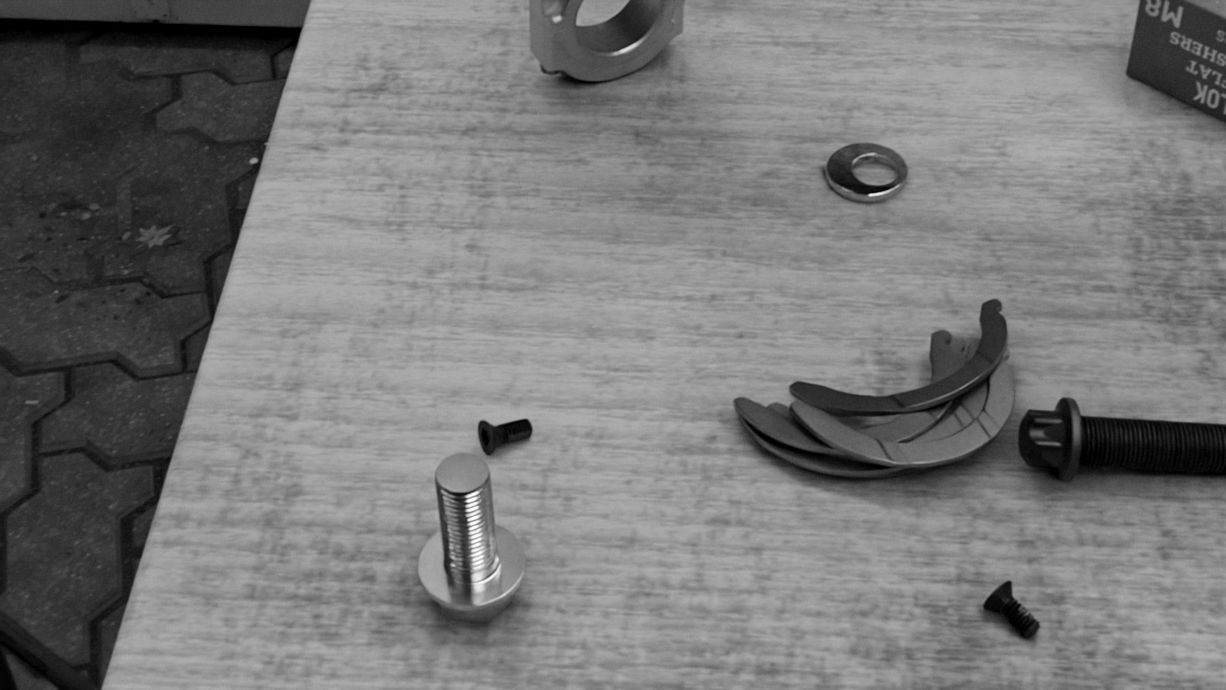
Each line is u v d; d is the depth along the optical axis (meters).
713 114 0.797
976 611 0.625
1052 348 0.706
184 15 2.297
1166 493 0.659
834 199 0.761
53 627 1.760
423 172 0.773
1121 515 0.652
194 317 2.030
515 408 0.686
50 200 2.160
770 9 0.846
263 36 2.358
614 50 0.802
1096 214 0.755
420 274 0.733
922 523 0.650
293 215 0.755
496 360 0.702
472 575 0.612
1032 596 0.629
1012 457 0.670
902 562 0.639
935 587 0.632
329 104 0.802
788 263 0.736
